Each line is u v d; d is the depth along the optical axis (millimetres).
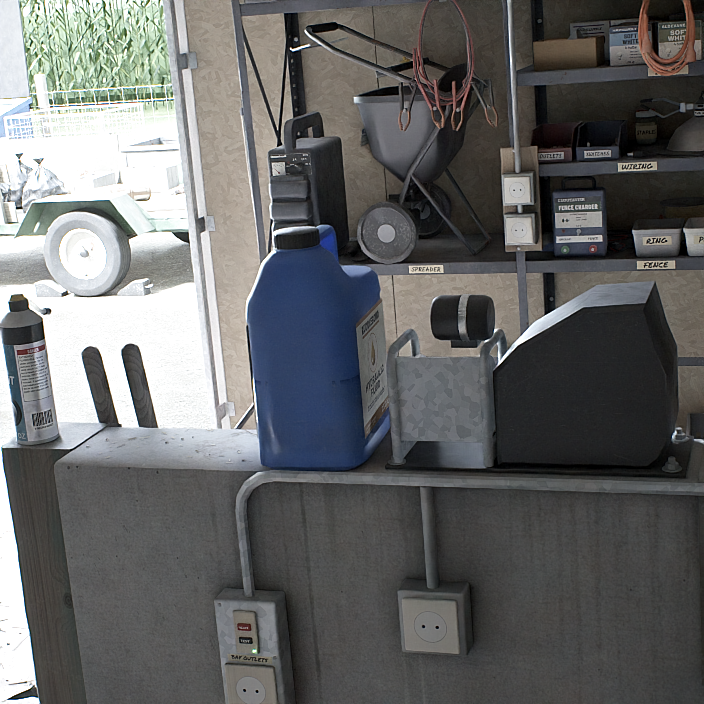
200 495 2136
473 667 2073
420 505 2026
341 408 2020
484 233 4860
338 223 4868
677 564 1930
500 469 1989
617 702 2016
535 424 1961
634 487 1889
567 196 4419
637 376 1897
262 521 2115
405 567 2062
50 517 2309
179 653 2229
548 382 1938
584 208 4414
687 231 4309
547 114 4860
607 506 1938
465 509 2006
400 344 2039
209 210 5355
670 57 4223
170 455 2195
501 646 2049
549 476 1963
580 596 1988
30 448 2283
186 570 2181
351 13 4974
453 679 2089
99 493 2192
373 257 4630
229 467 2117
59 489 2213
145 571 2206
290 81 5045
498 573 2018
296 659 2164
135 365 2311
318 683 2164
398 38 4947
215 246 5390
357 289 2035
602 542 1955
